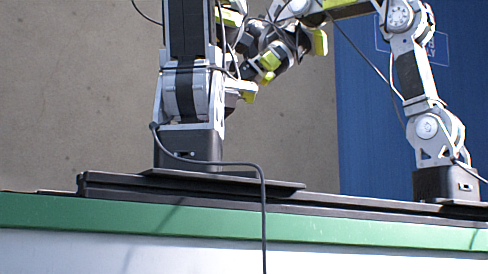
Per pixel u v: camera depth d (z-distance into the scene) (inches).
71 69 81.26
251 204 34.85
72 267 29.54
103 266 30.24
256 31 56.17
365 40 109.72
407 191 108.35
